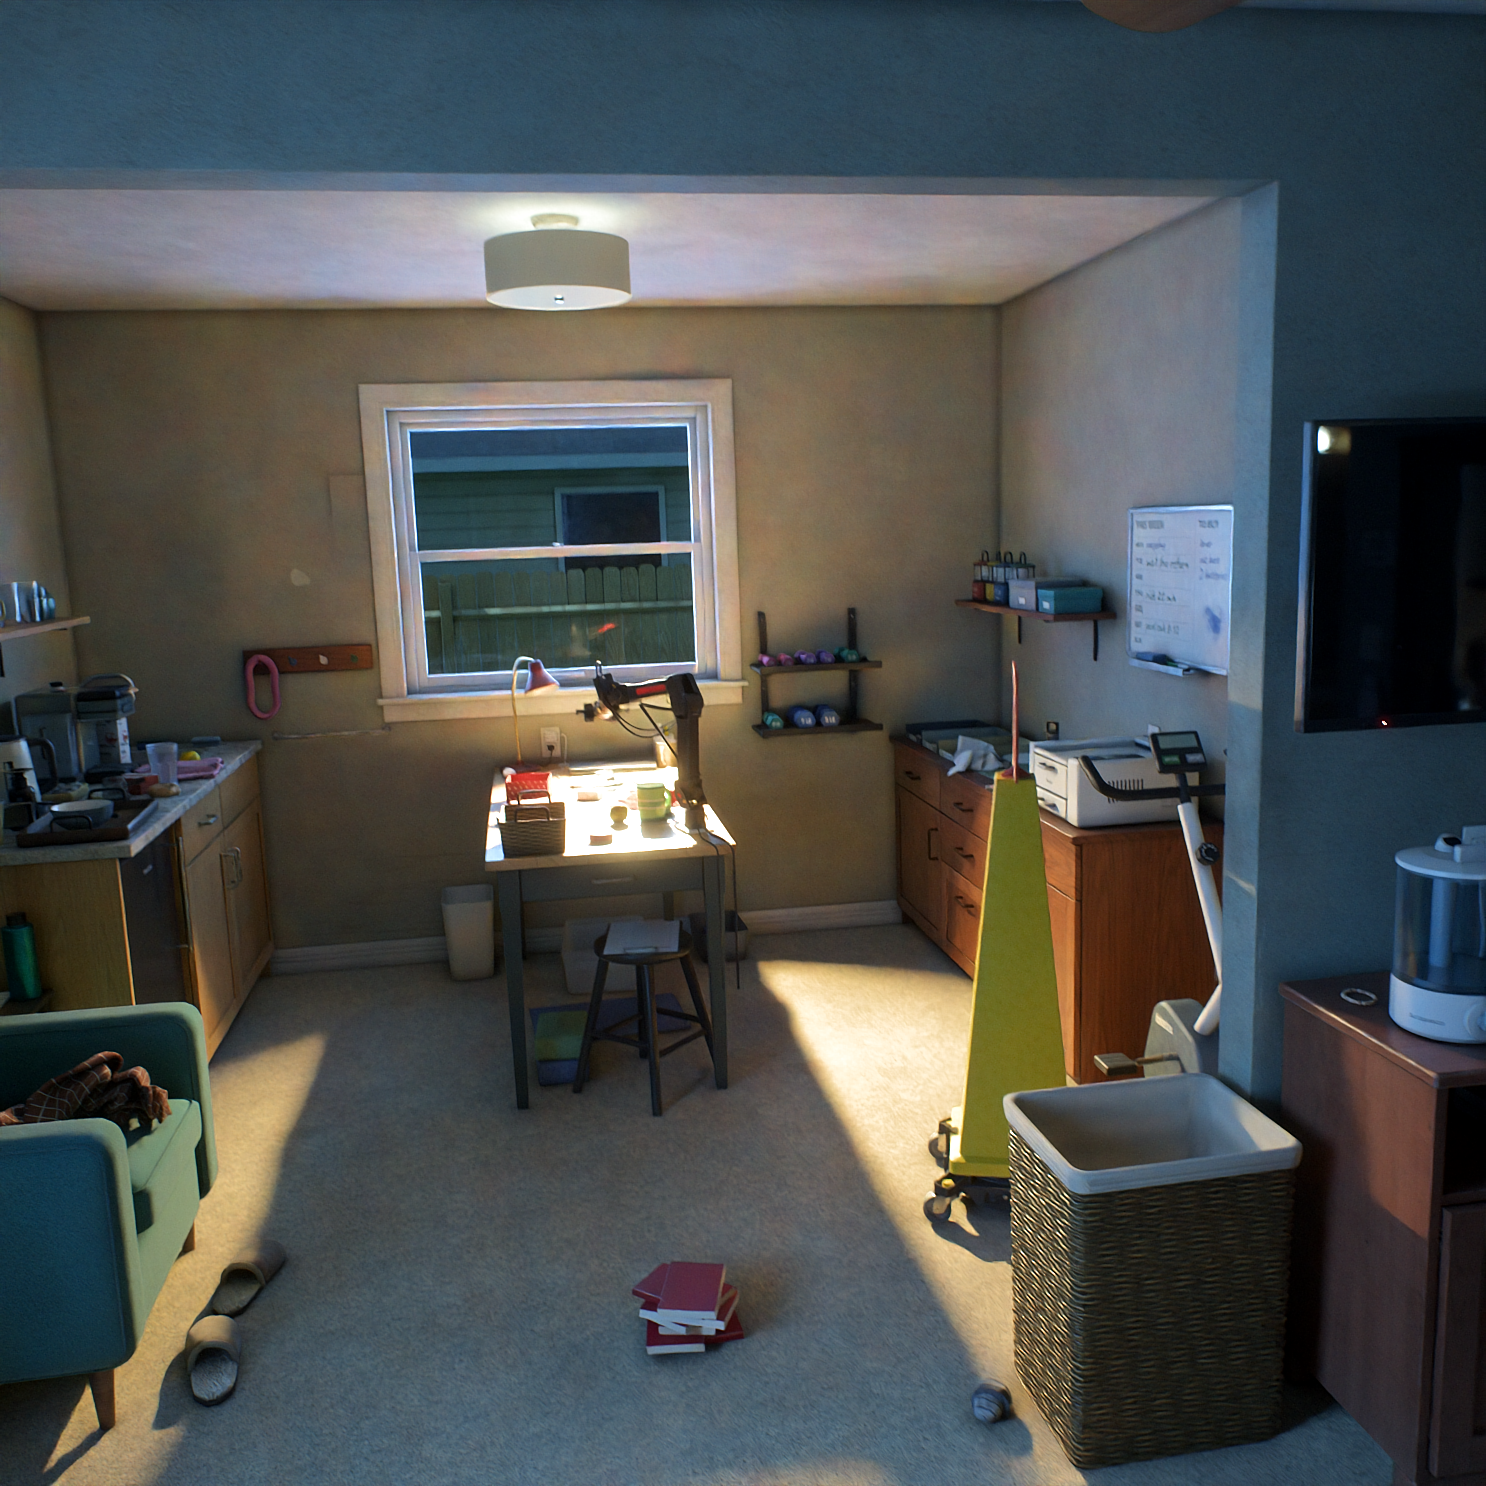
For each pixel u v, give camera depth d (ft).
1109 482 14.238
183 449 15.744
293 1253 10.246
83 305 15.003
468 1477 7.750
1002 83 7.073
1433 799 8.179
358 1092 13.180
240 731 16.353
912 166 7.063
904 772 16.883
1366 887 8.198
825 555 17.223
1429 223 7.593
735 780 17.492
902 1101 12.565
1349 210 7.502
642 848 12.380
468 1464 7.858
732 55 6.825
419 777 16.803
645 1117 12.407
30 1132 7.937
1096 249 13.740
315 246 12.376
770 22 6.831
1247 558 7.945
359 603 16.351
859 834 17.894
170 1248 9.189
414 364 16.024
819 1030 14.389
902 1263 9.828
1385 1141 7.205
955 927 15.600
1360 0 7.190
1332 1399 8.176
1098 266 14.188
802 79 6.901
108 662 15.975
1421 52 7.428
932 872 16.380
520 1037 12.542
